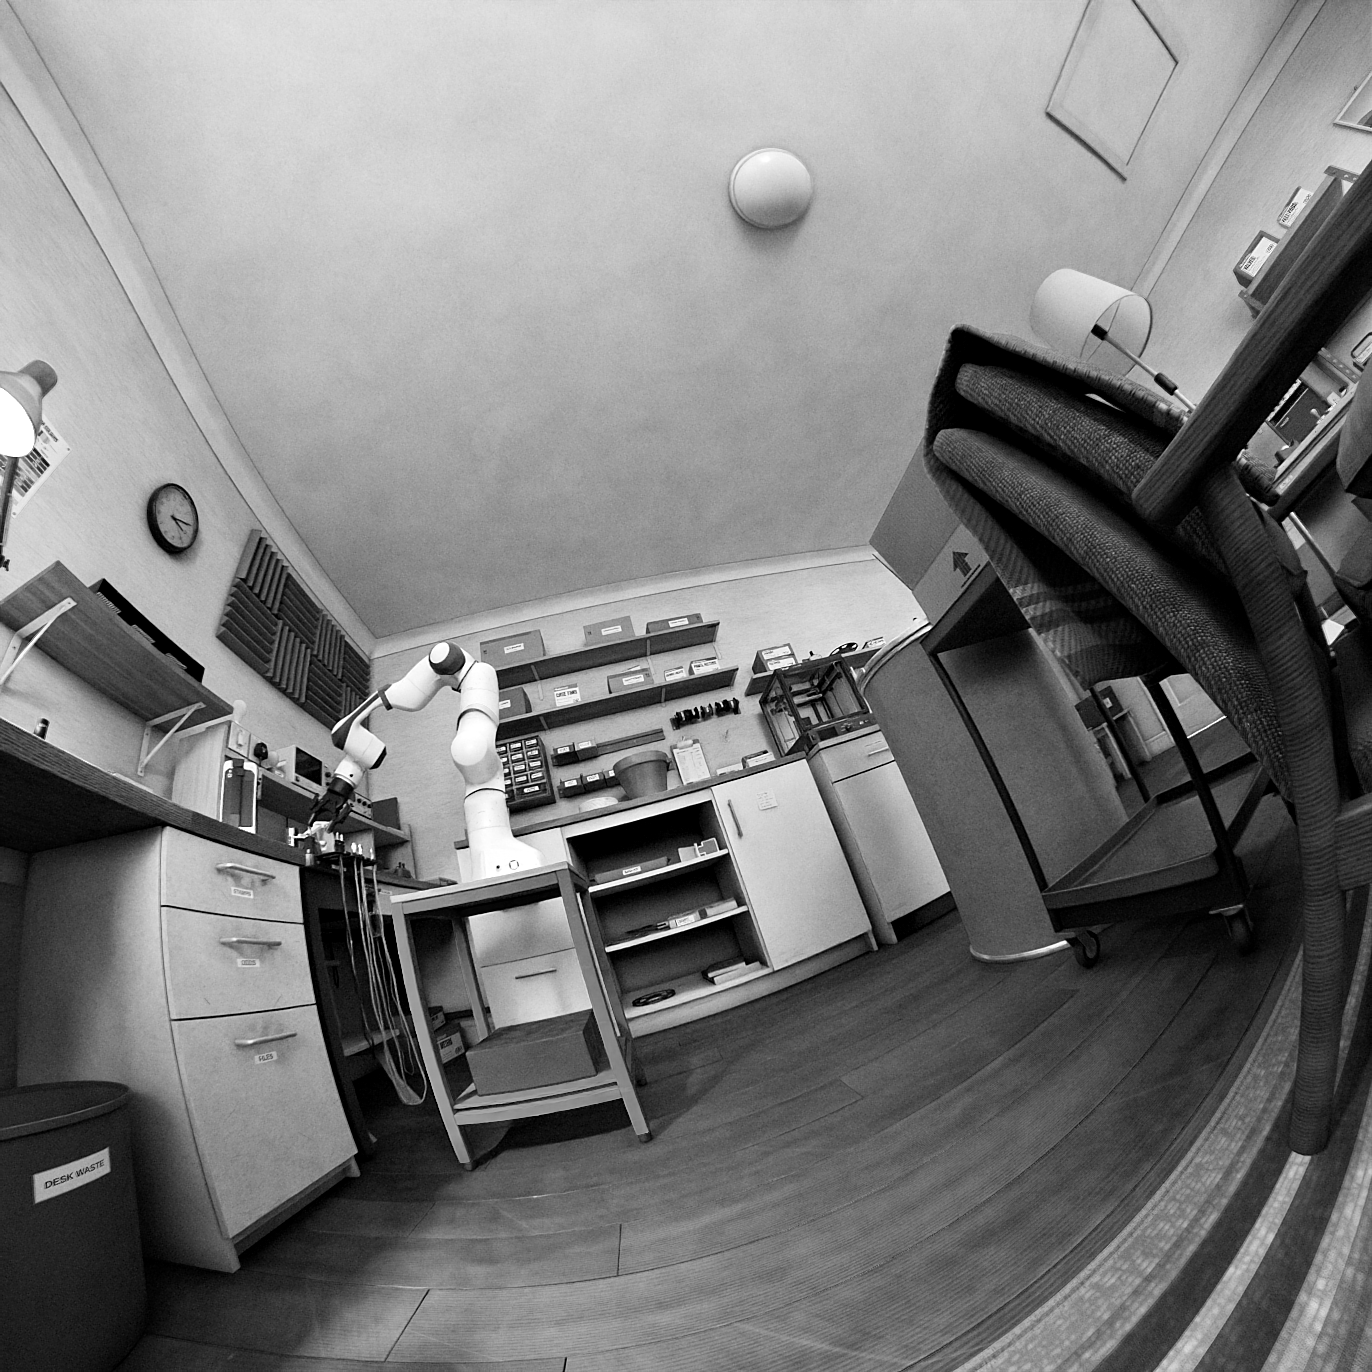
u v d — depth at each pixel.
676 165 0.931
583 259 1.183
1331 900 0.100
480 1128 0.737
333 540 1.811
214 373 0.889
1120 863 0.640
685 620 2.657
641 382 1.726
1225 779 0.601
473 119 0.608
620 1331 0.168
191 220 0.425
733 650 2.816
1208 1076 0.190
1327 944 0.096
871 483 2.696
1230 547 0.169
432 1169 0.520
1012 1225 0.182
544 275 1.194
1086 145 0.692
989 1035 0.591
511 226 0.991
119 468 0.613
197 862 0.461
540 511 2.183
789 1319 0.163
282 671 1.541
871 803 1.809
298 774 1.273
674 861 2.171
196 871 0.452
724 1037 1.167
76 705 0.503
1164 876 0.434
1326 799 0.114
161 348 0.653
